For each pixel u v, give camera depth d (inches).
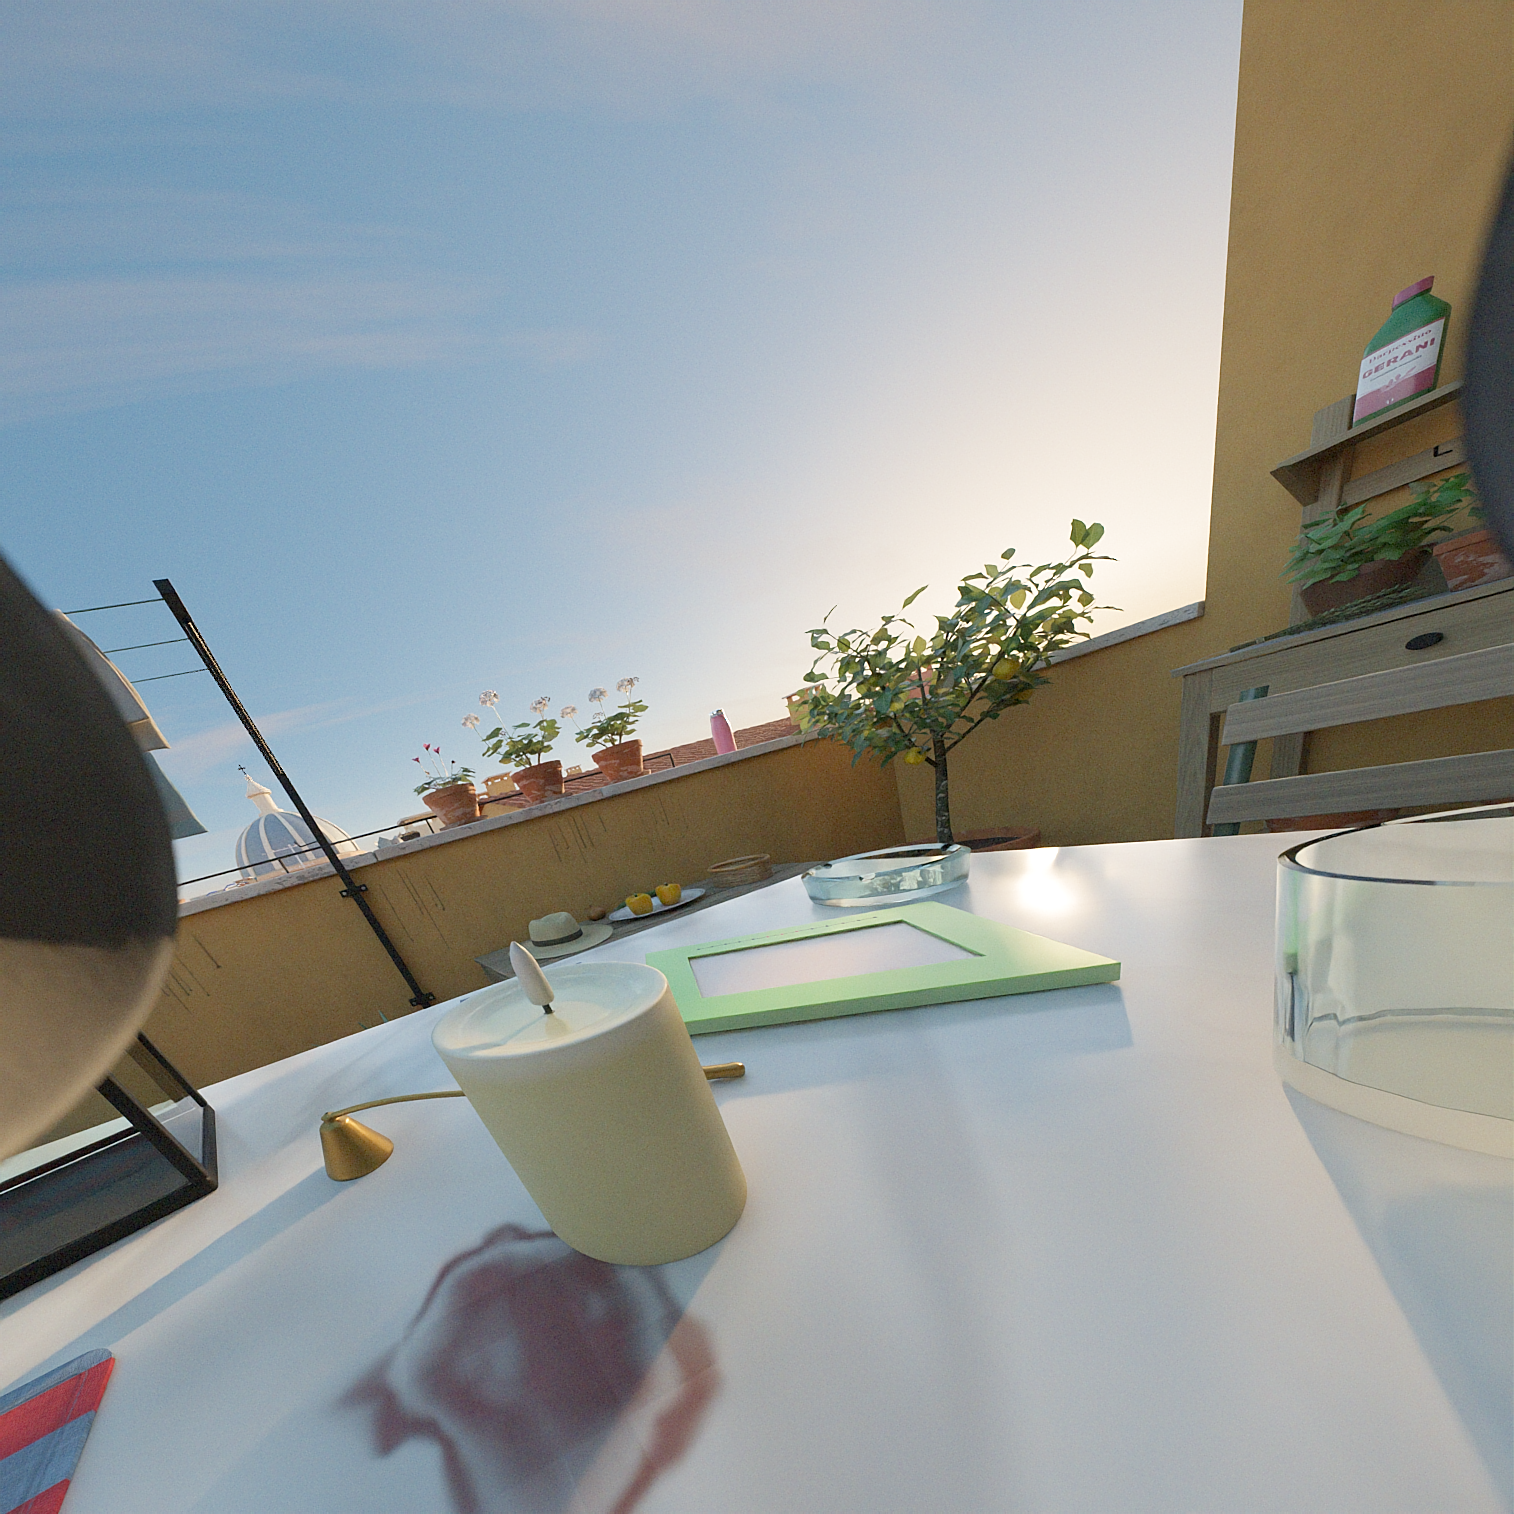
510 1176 8.14
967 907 13.83
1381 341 37.03
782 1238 5.69
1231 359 44.45
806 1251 5.46
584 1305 5.56
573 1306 5.59
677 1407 4.38
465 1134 9.78
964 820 82.11
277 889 60.46
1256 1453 3.25
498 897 70.32
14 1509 5.09
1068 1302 4.33
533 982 5.72
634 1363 4.85
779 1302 5.02
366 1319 6.23
